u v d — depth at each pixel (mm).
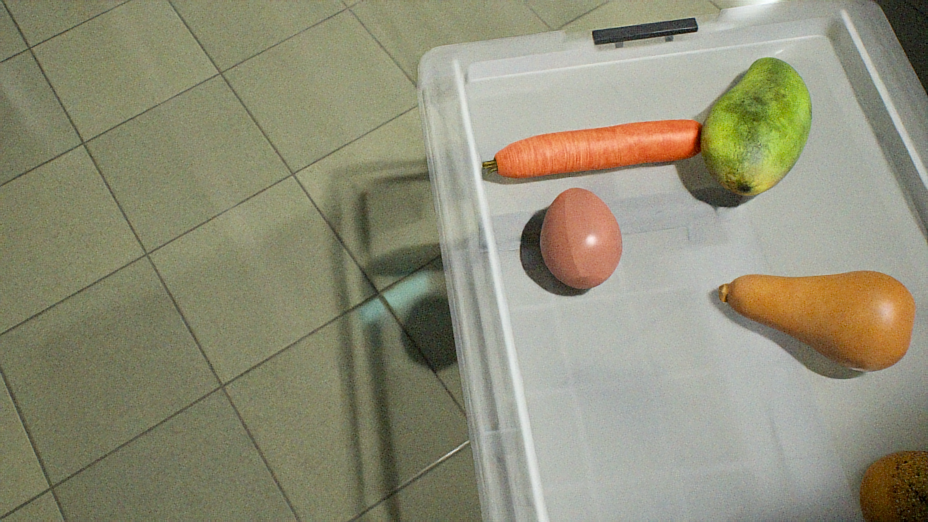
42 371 983
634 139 690
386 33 1197
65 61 1213
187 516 892
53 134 1151
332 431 925
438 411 928
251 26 1221
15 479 924
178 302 1014
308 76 1169
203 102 1159
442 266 1013
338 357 966
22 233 1077
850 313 579
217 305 1009
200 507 895
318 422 931
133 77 1190
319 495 893
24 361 991
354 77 1162
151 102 1166
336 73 1168
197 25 1229
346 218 1054
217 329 994
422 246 1028
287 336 983
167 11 1247
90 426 947
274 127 1130
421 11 1212
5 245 1070
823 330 592
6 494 916
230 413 943
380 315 988
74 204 1093
